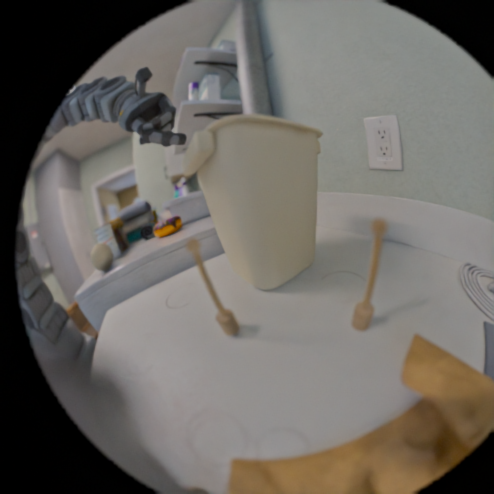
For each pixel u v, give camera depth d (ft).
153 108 0.339
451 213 0.562
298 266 0.749
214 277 0.859
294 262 0.716
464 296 0.375
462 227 0.522
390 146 0.726
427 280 0.552
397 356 0.312
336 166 1.142
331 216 1.335
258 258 0.592
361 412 0.206
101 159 3.034
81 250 2.779
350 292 0.610
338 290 0.635
